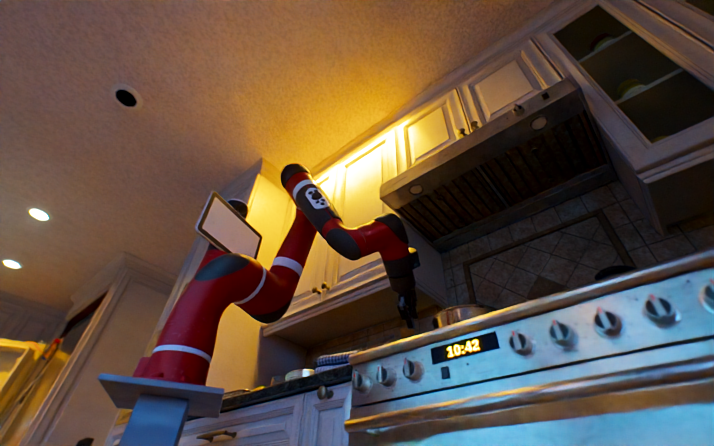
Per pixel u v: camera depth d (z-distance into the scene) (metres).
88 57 1.865
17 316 3.839
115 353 2.865
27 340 3.818
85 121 2.164
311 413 0.922
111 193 2.633
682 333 0.510
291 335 1.886
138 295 3.187
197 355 0.826
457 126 1.652
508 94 1.536
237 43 1.794
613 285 0.586
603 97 1.197
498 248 1.539
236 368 1.632
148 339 3.097
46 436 2.378
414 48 1.793
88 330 2.800
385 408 0.750
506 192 1.439
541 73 1.468
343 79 1.927
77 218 2.860
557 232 1.405
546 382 0.582
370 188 1.858
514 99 1.492
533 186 1.412
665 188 1.037
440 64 1.851
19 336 3.790
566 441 0.524
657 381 0.446
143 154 2.348
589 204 1.381
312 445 0.870
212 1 1.651
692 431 0.449
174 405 0.754
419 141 1.795
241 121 2.141
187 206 2.722
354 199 1.904
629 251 1.199
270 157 2.344
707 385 0.462
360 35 1.752
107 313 2.941
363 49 1.803
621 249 1.212
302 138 2.225
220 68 1.894
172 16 1.704
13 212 2.822
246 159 2.361
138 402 0.736
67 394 2.547
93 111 2.110
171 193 2.619
